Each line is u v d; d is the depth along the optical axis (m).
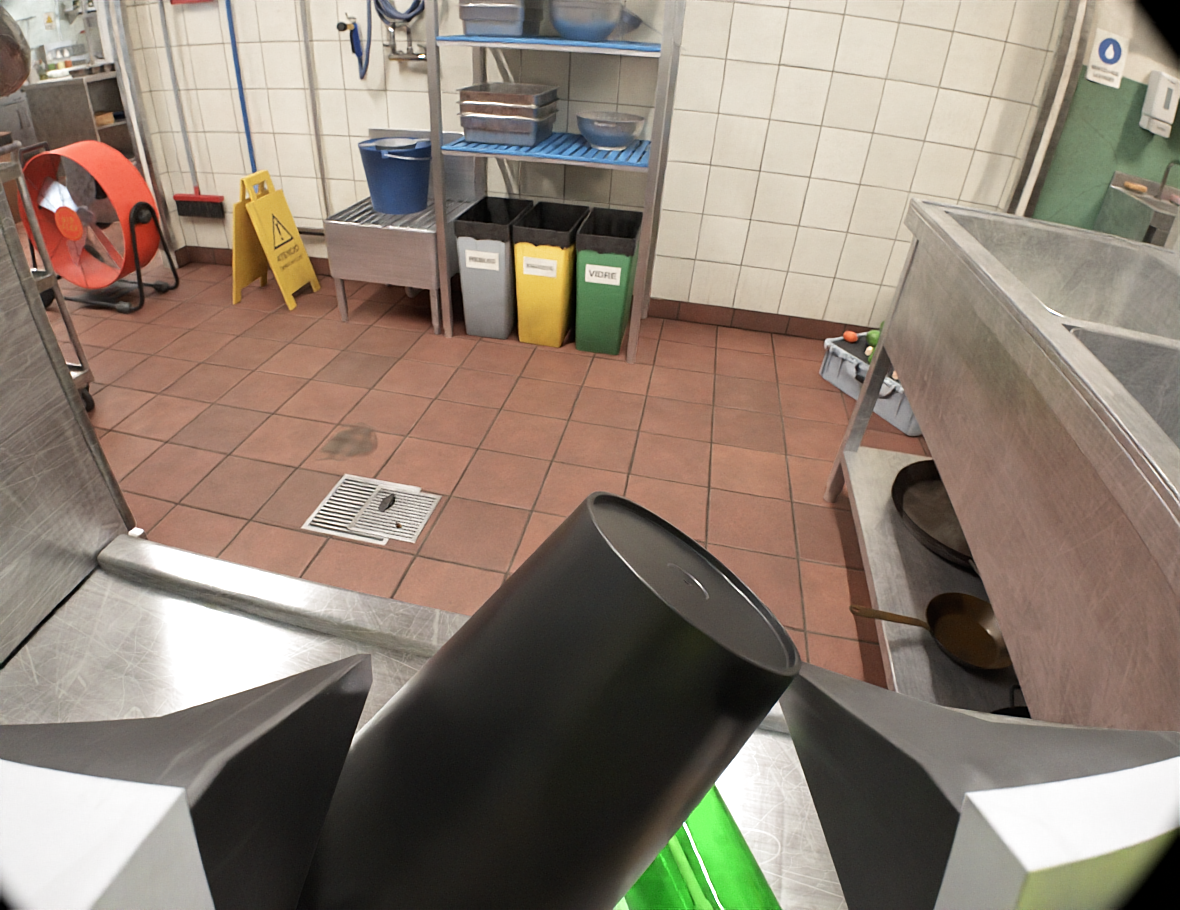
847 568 1.681
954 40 2.073
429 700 0.106
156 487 1.810
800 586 1.622
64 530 0.395
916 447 2.173
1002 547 0.878
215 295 2.975
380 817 0.100
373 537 1.700
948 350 1.180
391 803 0.100
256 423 2.105
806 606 1.564
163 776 0.063
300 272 2.924
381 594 1.534
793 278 2.722
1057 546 0.744
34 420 0.361
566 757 0.090
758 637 0.107
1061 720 0.665
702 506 1.862
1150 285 1.259
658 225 2.684
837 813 0.088
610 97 2.465
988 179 2.312
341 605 0.399
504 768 0.093
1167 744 0.064
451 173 2.765
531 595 0.101
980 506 0.966
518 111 2.187
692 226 2.691
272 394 2.259
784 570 1.663
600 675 0.090
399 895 0.095
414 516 1.762
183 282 3.104
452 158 2.725
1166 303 1.200
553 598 0.097
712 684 0.088
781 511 1.859
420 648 0.383
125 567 0.415
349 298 2.997
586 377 2.471
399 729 0.107
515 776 0.092
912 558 1.435
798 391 2.454
